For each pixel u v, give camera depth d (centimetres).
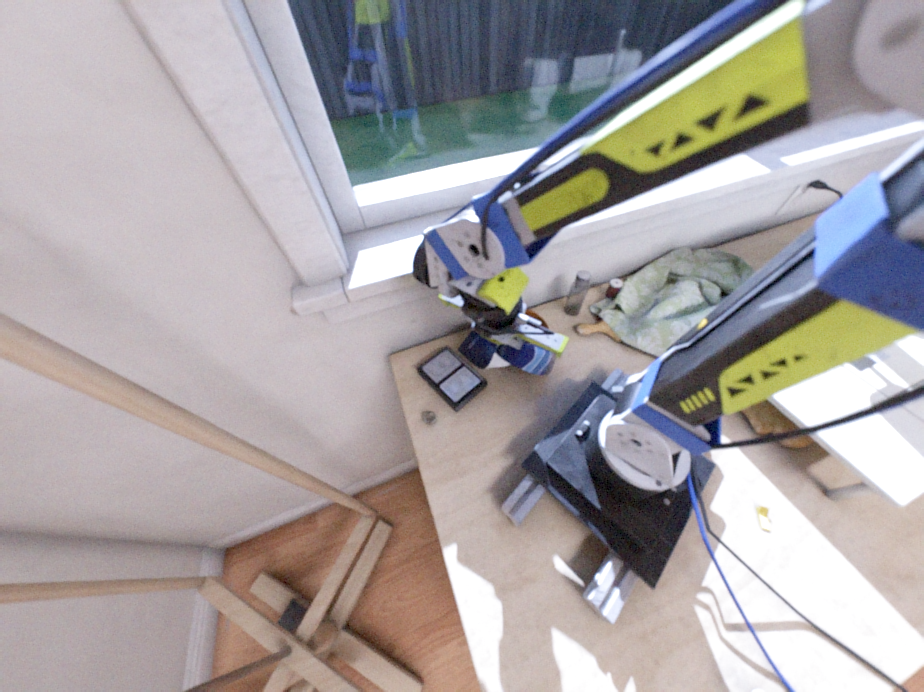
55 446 46.3
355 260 44.3
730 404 19.0
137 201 28.9
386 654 84.2
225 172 29.8
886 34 8.2
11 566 55.4
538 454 40.8
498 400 50.6
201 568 92.0
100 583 55.2
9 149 23.8
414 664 82.8
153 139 26.3
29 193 25.9
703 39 9.6
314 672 64.7
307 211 34.3
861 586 33.9
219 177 29.9
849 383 41.3
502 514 40.0
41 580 58.5
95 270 31.7
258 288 39.9
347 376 60.4
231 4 23.1
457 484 42.6
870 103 9.2
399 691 76.5
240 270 37.3
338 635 83.5
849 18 8.5
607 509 35.0
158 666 72.7
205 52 23.0
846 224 13.2
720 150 11.6
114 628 67.0
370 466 99.4
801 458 42.7
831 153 59.8
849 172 75.6
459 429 47.7
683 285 57.3
